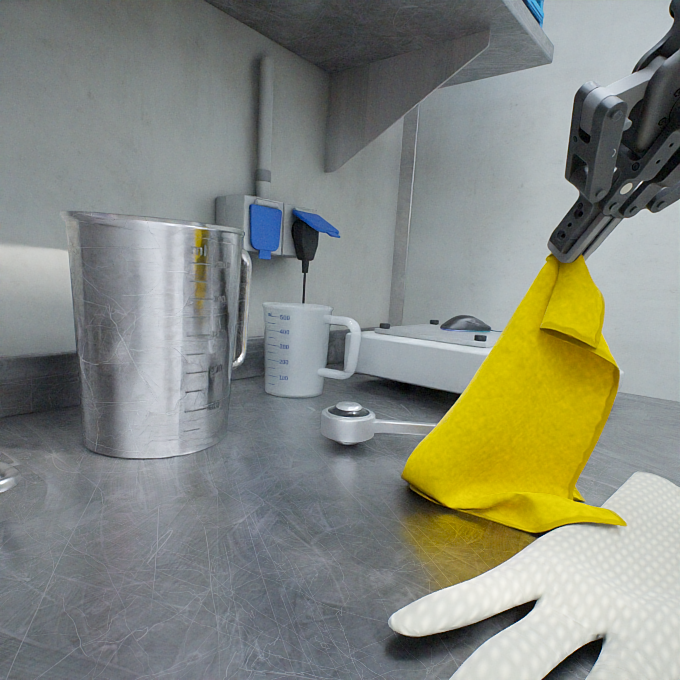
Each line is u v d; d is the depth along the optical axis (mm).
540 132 880
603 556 277
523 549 278
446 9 633
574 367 338
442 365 634
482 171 948
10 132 504
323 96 845
